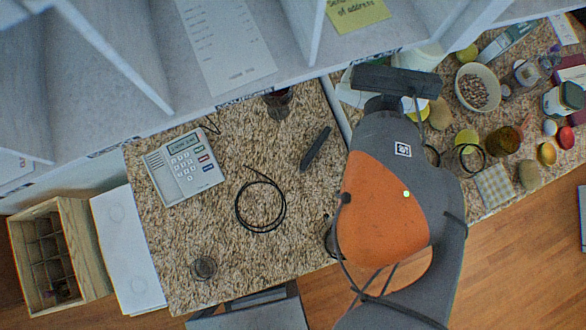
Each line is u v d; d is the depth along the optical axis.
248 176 0.965
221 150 0.977
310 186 0.961
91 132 0.337
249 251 0.927
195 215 0.943
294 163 0.973
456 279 0.327
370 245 0.342
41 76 0.338
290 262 0.923
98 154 0.344
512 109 0.850
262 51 0.354
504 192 0.789
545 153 0.814
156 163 0.928
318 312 1.611
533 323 1.585
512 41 0.694
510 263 1.653
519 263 1.652
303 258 0.925
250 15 0.362
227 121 0.993
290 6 0.323
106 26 0.196
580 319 1.584
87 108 0.342
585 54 0.895
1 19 0.105
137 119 0.340
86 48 0.356
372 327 0.294
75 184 1.286
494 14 0.293
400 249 0.343
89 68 0.351
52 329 1.557
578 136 0.840
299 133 0.988
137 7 0.300
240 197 0.954
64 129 0.338
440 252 0.365
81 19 0.159
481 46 0.884
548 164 0.807
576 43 0.902
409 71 0.411
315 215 0.947
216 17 0.361
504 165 0.821
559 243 1.671
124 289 1.280
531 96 0.860
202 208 0.947
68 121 0.339
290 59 0.353
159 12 0.364
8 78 0.272
